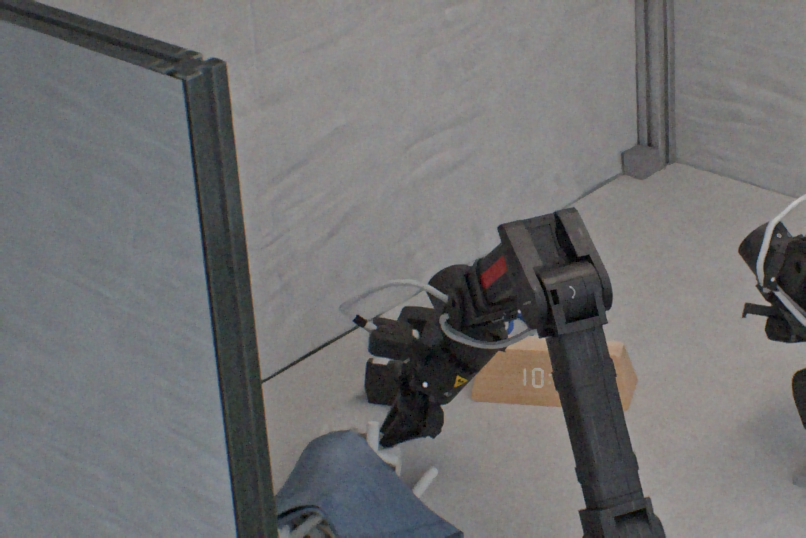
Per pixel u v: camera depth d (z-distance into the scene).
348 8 3.001
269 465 1.921
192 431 1.894
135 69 1.759
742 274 3.282
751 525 2.743
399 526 2.696
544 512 2.779
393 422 2.828
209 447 1.887
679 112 3.569
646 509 2.492
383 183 3.144
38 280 1.952
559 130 3.423
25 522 2.115
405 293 3.242
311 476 2.751
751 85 3.461
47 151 1.874
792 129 3.441
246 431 1.901
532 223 2.528
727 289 3.245
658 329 3.153
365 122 3.084
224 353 1.843
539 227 2.531
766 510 2.769
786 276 2.718
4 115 1.891
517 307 2.709
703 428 2.932
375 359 2.973
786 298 2.732
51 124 1.856
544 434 2.931
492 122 3.296
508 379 2.989
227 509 1.905
